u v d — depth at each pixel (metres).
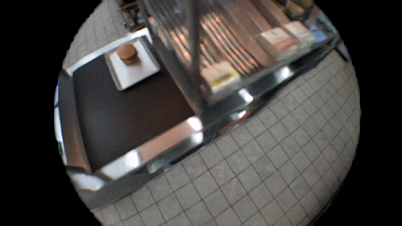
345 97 1.778
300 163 1.410
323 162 1.415
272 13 0.659
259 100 1.077
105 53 0.713
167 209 1.211
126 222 1.136
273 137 1.516
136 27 1.874
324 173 1.367
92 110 0.604
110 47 0.767
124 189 0.844
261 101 1.074
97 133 0.563
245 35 0.545
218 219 1.194
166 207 1.218
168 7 0.569
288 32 0.526
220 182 1.325
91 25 2.243
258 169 1.381
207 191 1.289
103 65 0.709
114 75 0.665
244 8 0.634
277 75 0.720
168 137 0.574
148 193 1.257
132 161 0.530
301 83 1.823
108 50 0.720
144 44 0.740
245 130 1.537
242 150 1.451
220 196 1.275
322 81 1.861
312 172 1.372
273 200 1.266
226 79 0.436
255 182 1.331
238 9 0.626
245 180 1.337
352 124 1.611
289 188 1.310
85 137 0.553
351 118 1.646
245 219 1.197
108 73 0.688
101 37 2.076
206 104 0.638
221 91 0.450
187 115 0.611
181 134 0.580
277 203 1.255
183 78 0.690
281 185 1.322
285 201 1.261
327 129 1.572
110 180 0.496
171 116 0.607
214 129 0.870
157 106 0.623
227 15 0.568
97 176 0.498
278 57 0.482
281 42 0.483
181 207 1.224
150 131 0.577
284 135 1.528
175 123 0.595
